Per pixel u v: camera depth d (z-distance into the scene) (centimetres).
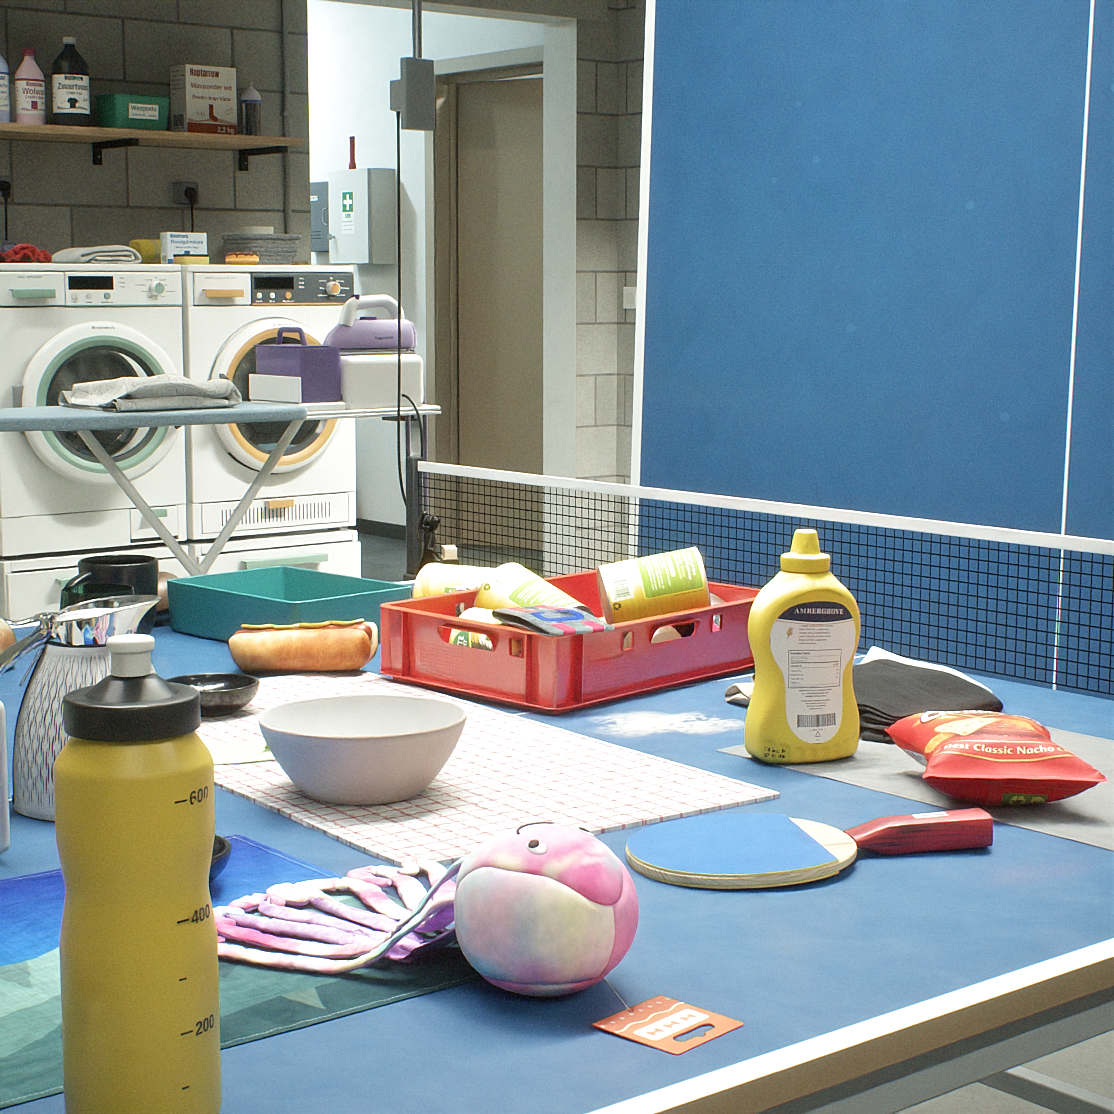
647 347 293.3
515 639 194.4
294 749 152.0
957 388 250.1
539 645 189.4
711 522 284.8
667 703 194.5
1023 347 242.1
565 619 190.6
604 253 796.9
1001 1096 293.7
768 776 165.8
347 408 479.2
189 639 229.3
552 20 782.4
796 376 270.9
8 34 635.3
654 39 289.0
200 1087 95.0
